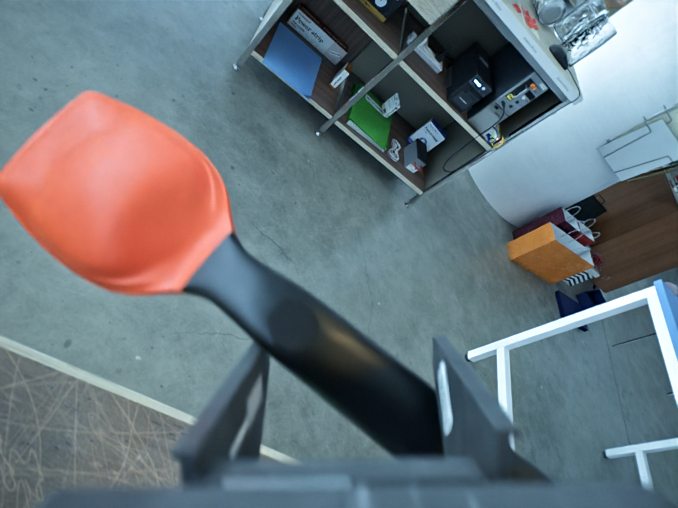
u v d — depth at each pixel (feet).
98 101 0.618
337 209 7.210
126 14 6.043
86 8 5.670
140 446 1.175
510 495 0.249
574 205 11.797
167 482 1.182
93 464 1.097
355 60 8.167
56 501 0.250
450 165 8.112
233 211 5.868
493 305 9.109
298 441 5.150
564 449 8.652
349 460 0.309
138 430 1.187
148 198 0.523
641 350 13.551
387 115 8.172
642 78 8.592
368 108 7.941
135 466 1.151
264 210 6.215
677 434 12.683
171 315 4.792
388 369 0.507
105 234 0.516
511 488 0.255
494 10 5.839
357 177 7.897
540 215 11.034
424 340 7.290
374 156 7.801
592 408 10.057
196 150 0.585
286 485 0.282
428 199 9.143
